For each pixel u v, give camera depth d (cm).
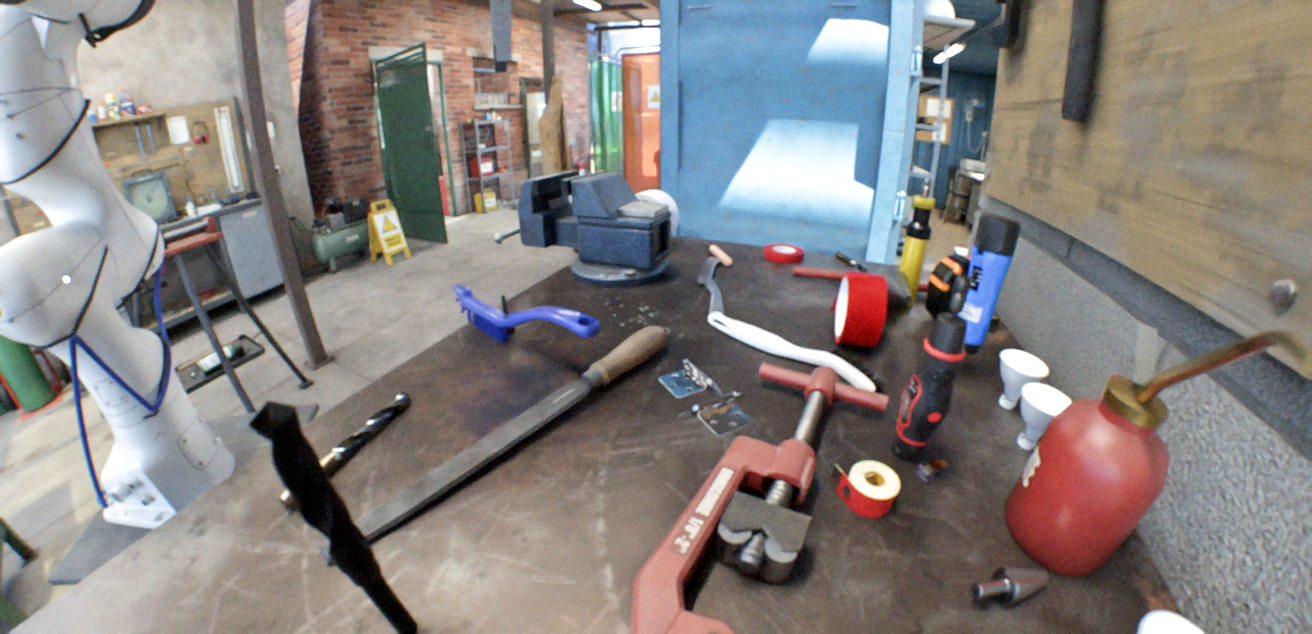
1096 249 28.4
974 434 30.7
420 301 284.7
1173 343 19.4
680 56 183.5
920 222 50.3
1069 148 33.0
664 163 208.8
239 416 56.0
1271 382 10.9
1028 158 42.9
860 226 181.9
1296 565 7.4
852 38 150.5
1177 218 18.1
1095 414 17.4
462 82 504.3
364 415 34.7
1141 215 22.1
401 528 24.2
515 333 49.6
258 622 16.3
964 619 17.1
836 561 22.0
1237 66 11.6
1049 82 36.1
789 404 36.5
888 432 32.2
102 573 15.2
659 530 25.1
